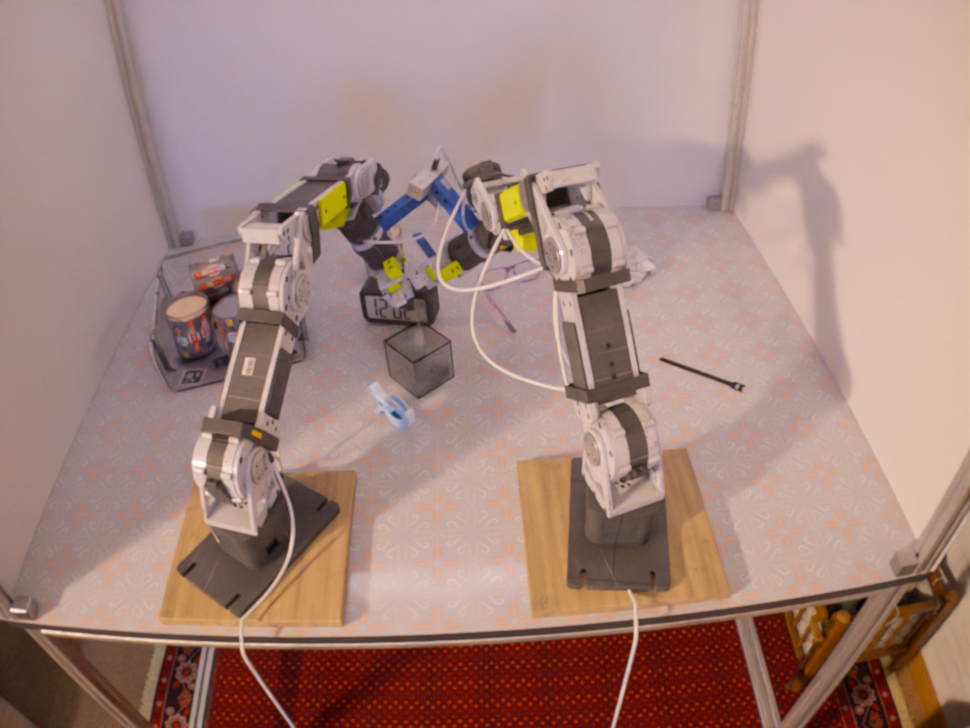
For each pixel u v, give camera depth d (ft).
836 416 3.564
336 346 4.174
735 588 2.851
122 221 4.382
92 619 2.796
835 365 3.757
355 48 4.398
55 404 3.489
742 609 2.809
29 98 3.164
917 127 2.686
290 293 2.912
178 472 3.466
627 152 4.983
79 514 3.254
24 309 3.216
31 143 3.227
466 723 5.277
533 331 4.199
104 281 4.128
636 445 2.669
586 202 2.767
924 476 2.872
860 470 3.277
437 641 2.820
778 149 4.251
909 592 4.825
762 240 4.699
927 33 2.461
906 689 5.114
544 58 4.513
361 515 3.242
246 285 2.885
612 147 4.954
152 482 3.416
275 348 2.885
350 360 4.073
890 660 5.334
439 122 4.780
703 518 3.071
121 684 5.474
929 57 2.487
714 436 3.512
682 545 2.972
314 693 5.487
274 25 4.243
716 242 4.874
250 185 4.991
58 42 3.394
